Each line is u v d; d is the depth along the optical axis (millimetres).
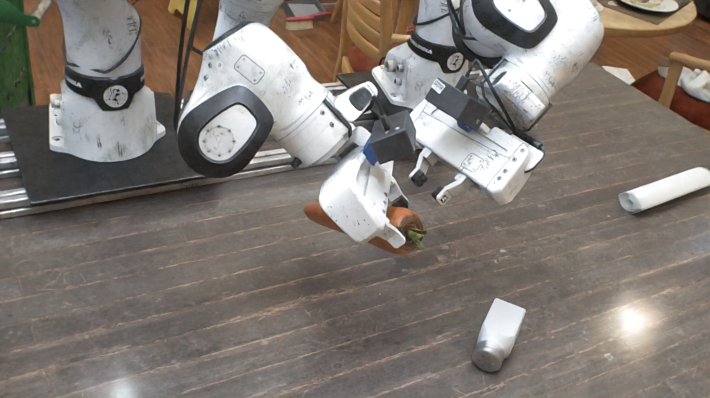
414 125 1008
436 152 967
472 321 1049
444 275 1125
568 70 943
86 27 1059
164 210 1155
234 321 980
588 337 1057
